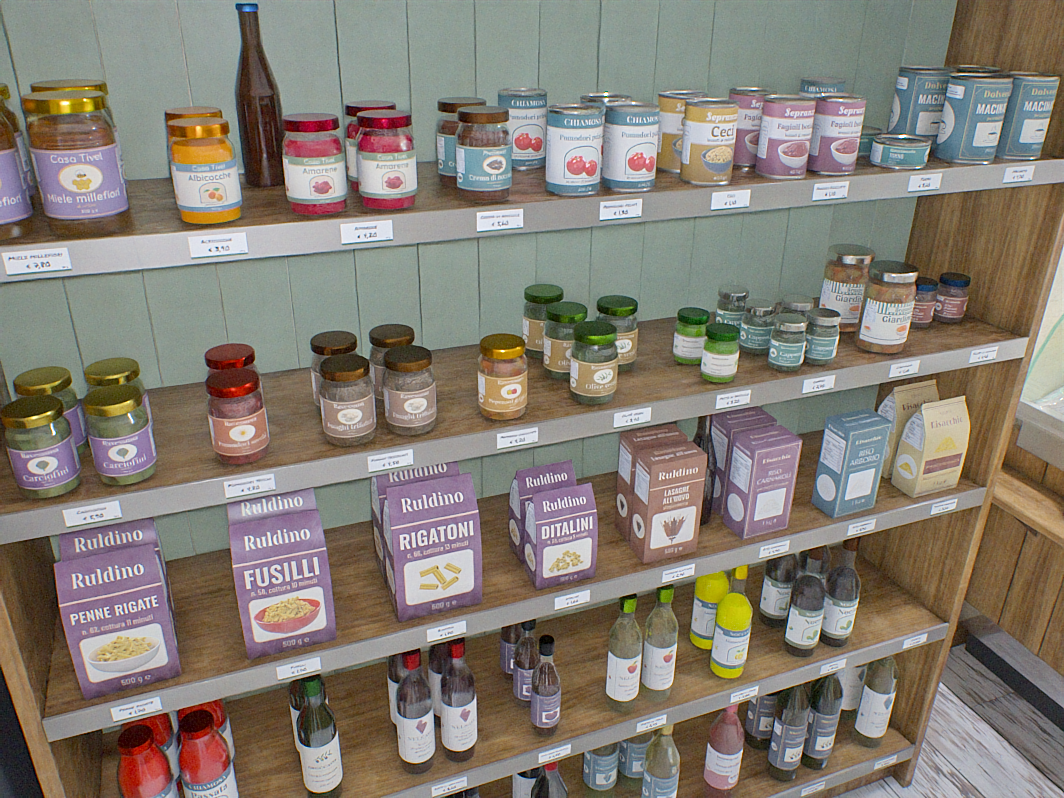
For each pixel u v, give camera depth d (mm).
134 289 1306
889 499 1709
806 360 1490
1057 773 2163
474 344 1550
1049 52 1483
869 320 1517
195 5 1185
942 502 1707
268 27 1230
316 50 1265
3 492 1100
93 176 957
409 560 1323
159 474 1143
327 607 1298
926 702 1996
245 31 1220
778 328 1434
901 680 2062
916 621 1905
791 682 1767
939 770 2167
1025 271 1589
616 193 1205
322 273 1402
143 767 1317
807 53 1564
